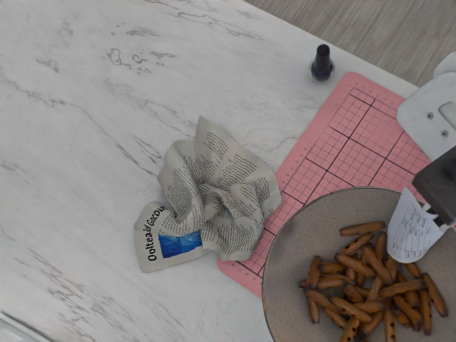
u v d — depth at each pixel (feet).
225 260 2.403
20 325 2.398
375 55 5.921
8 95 2.769
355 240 2.323
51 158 2.662
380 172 2.514
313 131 2.589
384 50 5.928
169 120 2.668
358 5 6.092
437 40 5.911
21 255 2.548
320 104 2.631
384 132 2.562
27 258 2.542
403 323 2.239
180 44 2.771
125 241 2.528
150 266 2.478
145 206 2.376
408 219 2.153
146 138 2.653
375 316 2.248
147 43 2.787
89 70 2.771
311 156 2.558
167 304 2.439
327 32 6.035
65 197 2.605
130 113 2.693
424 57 5.872
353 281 2.278
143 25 2.816
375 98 2.609
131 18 2.831
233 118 2.646
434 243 2.251
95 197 2.594
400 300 2.241
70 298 2.478
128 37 2.804
